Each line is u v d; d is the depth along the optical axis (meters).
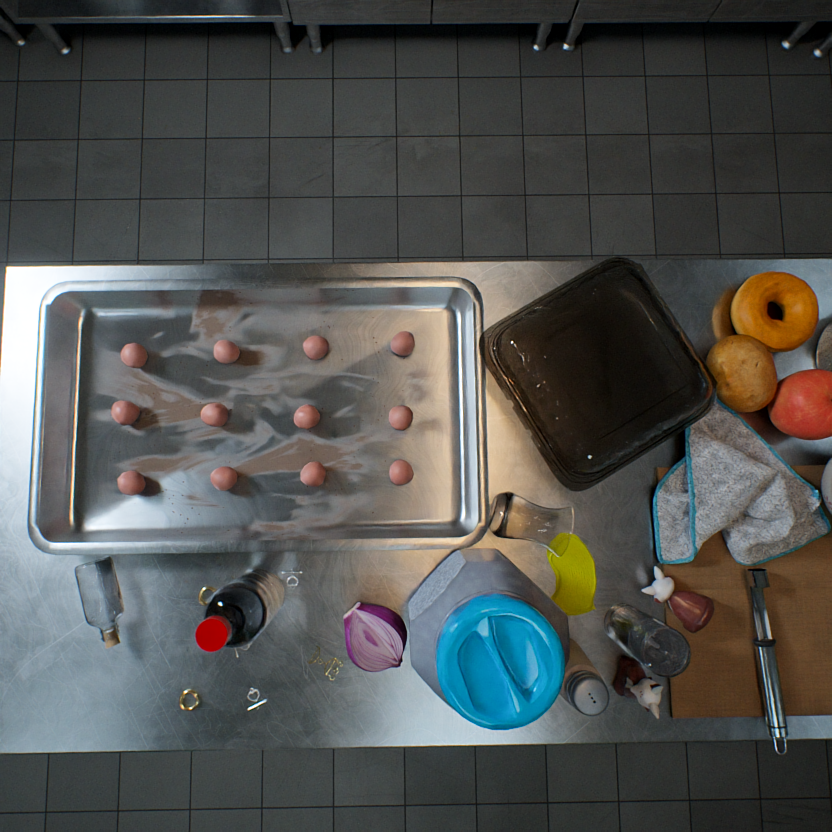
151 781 1.453
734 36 1.673
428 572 0.629
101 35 1.662
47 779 1.453
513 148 1.633
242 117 1.638
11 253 1.593
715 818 1.452
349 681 0.617
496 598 0.470
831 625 0.621
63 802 1.447
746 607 0.623
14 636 0.620
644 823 1.450
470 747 1.466
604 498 0.639
